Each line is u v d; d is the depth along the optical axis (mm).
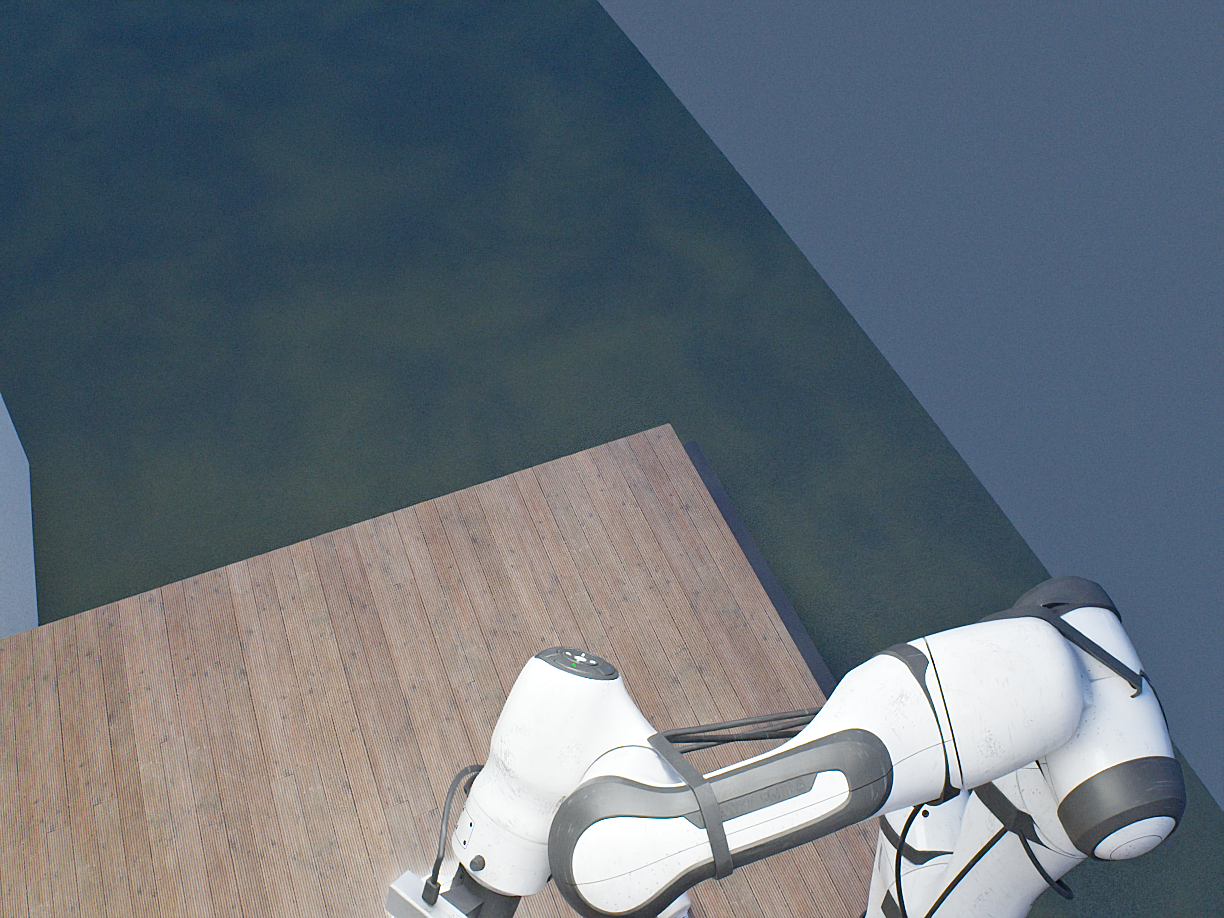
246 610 1705
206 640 1664
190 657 1643
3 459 2625
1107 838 798
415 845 1473
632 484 1914
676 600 1760
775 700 1648
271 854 1450
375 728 1585
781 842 761
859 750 764
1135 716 814
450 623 1710
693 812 761
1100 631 862
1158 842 803
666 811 761
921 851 1082
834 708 801
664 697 1644
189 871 1425
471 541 1817
